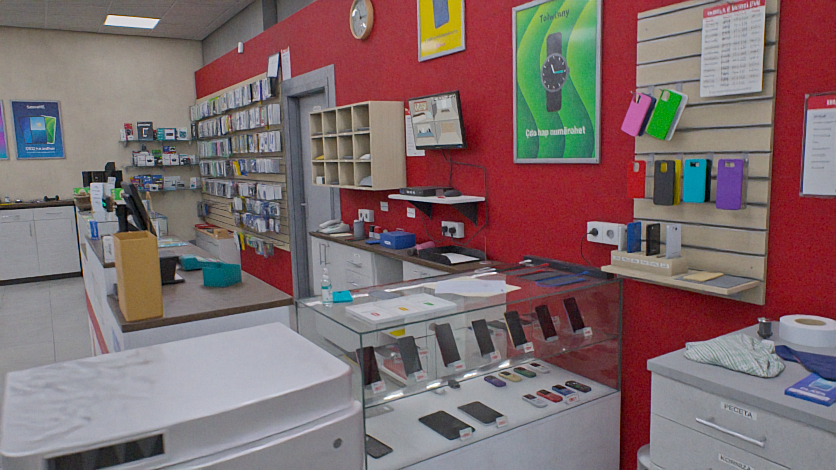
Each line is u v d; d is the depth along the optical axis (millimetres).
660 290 2350
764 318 1793
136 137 8300
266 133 5836
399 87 3867
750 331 1880
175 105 8530
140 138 8088
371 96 4198
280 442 1294
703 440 1553
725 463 1507
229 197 7257
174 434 1193
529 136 2882
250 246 6699
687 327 2265
